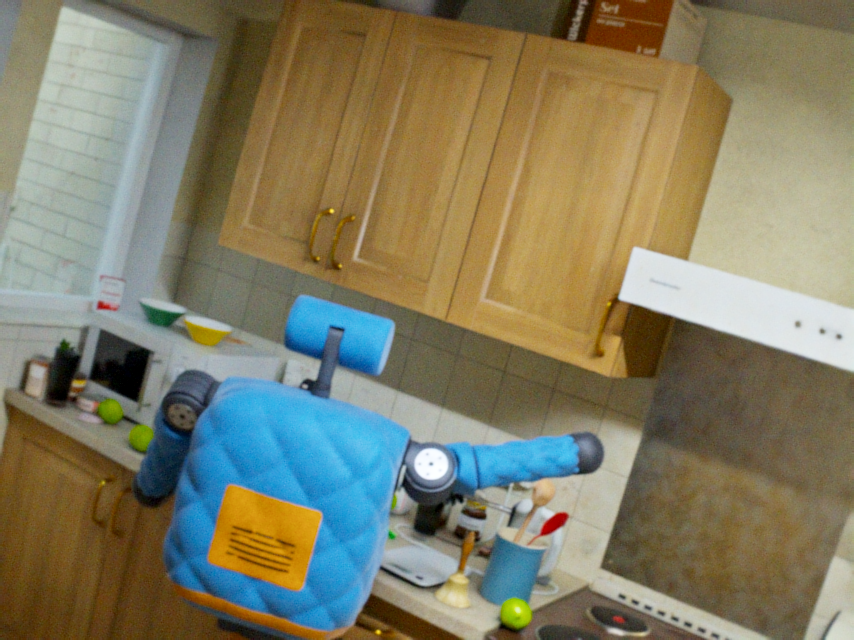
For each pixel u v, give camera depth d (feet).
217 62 10.797
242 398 6.484
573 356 7.936
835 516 7.922
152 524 8.798
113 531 8.864
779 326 6.818
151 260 11.007
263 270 10.726
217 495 6.393
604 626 7.895
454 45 8.557
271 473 6.358
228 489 6.375
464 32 8.518
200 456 6.430
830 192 8.070
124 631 8.918
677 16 7.924
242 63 11.010
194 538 6.399
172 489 7.714
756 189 8.361
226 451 6.394
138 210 11.139
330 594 6.368
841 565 7.888
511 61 8.299
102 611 9.052
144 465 7.399
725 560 8.324
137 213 11.144
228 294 10.935
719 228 8.497
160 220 10.973
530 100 8.204
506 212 8.273
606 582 8.671
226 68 10.935
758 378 8.274
